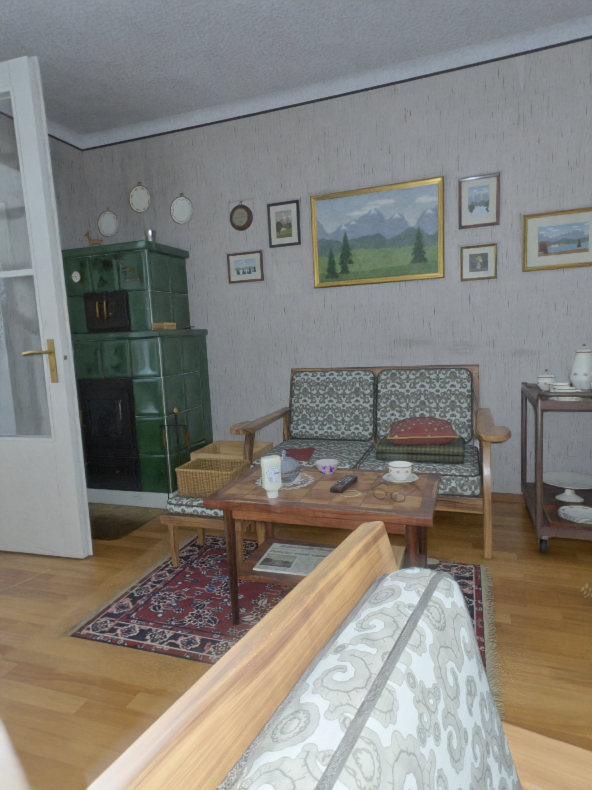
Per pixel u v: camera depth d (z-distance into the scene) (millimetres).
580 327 2713
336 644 403
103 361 3132
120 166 3556
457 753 378
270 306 3308
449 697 395
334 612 455
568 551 2296
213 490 2215
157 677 1577
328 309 3175
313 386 3067
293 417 3090
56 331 2315
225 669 347
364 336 3119
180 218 3439
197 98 3077
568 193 2652
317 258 3142
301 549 1990
